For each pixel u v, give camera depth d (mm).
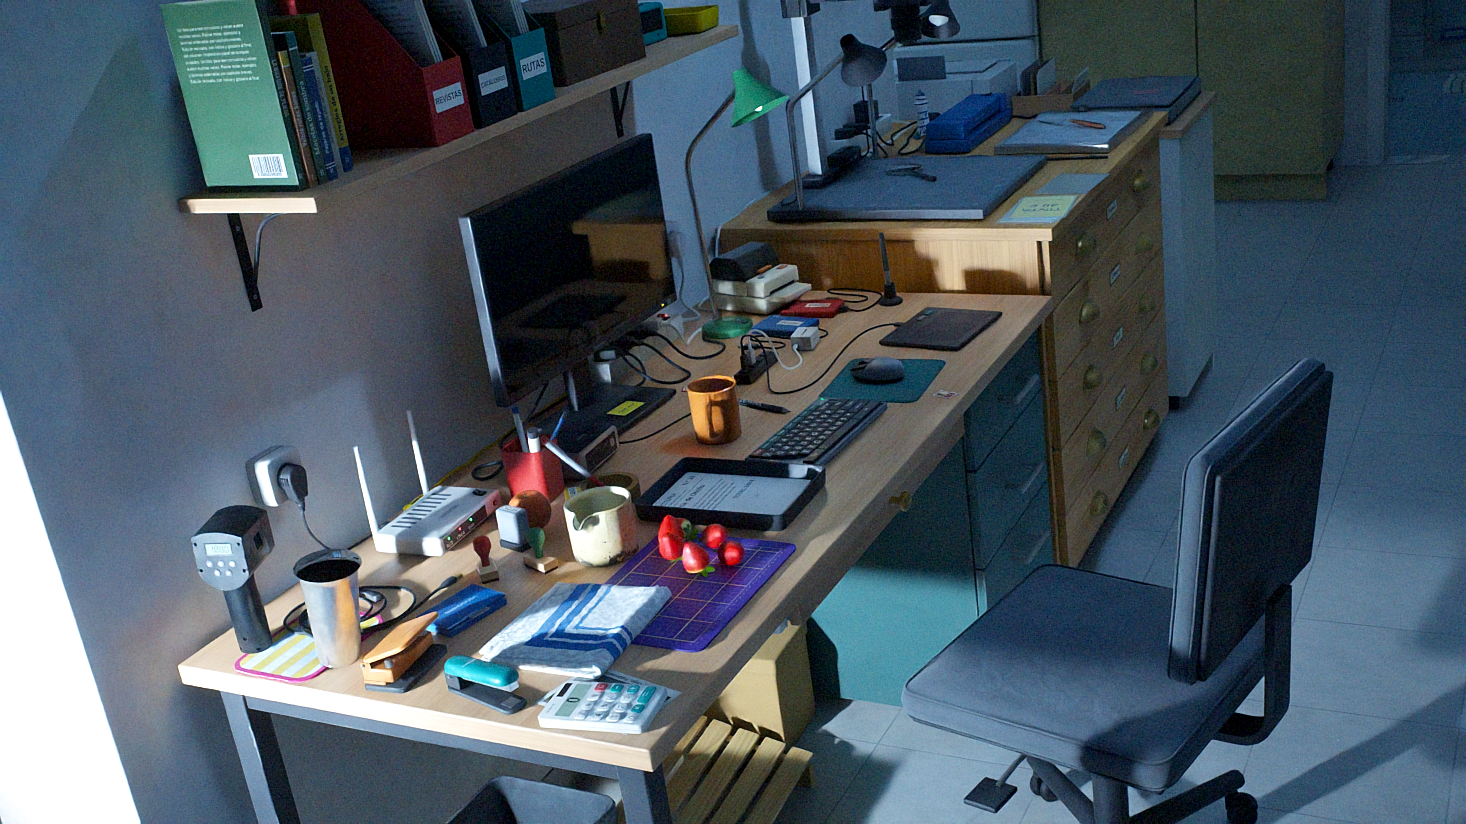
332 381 2383
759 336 3071
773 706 2999
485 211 2440
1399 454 3899
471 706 1921
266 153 2031
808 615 2212
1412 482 3751
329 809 2429
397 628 2050
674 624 2037
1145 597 2520
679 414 2742
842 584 3043
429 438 2594
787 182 3707
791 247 3326
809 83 3187
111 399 2022
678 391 2849
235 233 2188
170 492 2116
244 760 2181
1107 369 3533
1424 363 4408
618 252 2763
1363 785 2726
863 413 2583
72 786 2136
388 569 2315
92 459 2001
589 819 2493
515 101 2367
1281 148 5939
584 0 2579
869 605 3033
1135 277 3714
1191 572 1999
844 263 3283
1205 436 4151
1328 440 4028
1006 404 2948
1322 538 3557
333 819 2439
